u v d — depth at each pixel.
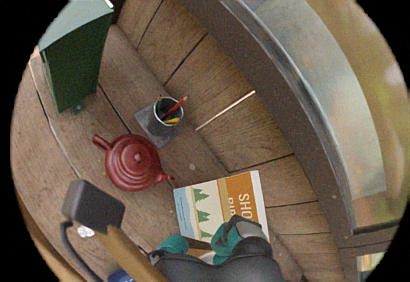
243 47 0.170
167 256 0.083
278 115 0.194
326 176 0.195
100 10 0.142
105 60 0.340
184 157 0.402
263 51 0.161
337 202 0.203
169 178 0.295
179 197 0.340
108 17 0.160
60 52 0.141
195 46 0.315
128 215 0.293
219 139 0.416
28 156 0.194
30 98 0.209
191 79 0.362
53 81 0.172
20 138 0.185
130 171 0.253
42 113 0.228
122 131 0.332
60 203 0.219
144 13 0.315
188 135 0.424
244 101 0.323
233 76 0.305
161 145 0.374
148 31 0.343
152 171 0.293
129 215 0.294
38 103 0.223
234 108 0.344
